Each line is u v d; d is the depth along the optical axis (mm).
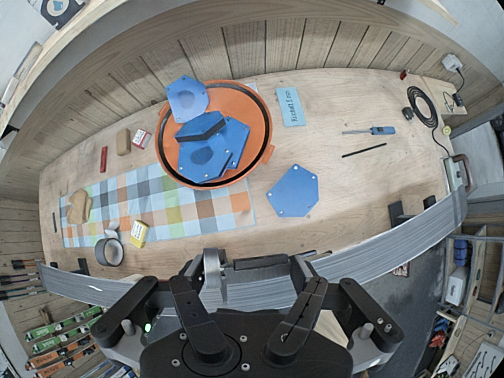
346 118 461
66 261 491
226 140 424
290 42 383
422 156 414
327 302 83
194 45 349
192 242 454
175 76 441
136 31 250
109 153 527
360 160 440
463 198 227
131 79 389
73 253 491
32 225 898
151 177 492
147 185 489
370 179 429
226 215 454
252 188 459
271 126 415
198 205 465
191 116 460
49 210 541
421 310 953
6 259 457
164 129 463
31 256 780
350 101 468
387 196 415
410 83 455
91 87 343
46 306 709
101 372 804
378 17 242
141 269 455
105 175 516
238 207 454
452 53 226
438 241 225
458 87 437
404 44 312
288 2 250
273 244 433
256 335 55
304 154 459
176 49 345
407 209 400
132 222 478
